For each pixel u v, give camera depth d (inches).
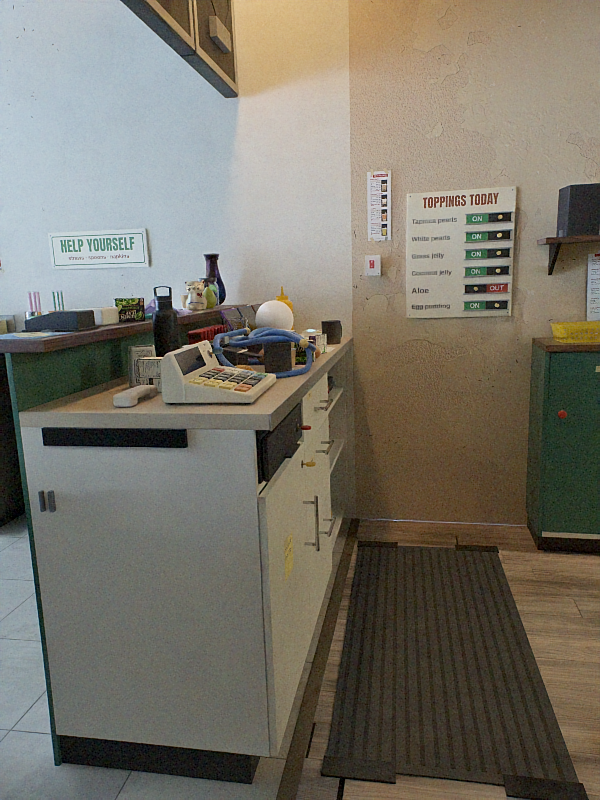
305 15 106.06
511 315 109.51
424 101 105.24
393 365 115.16
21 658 80.92
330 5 105.04
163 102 113.37
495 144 104.47
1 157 121.28
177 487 54.14
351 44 105.60
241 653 56.31
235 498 53.31
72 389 64.12
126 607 57.62
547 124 102.48
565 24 99.31
